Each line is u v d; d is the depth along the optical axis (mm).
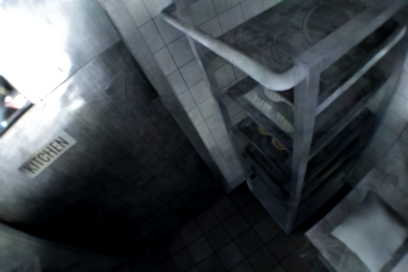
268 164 973
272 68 492
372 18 255
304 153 415
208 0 642
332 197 1338
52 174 742
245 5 715
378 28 460
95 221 1048
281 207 1310
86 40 540
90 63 587
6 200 683
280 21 587
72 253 1129
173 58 720
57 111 617
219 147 1183
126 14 545
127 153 880
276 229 1357
